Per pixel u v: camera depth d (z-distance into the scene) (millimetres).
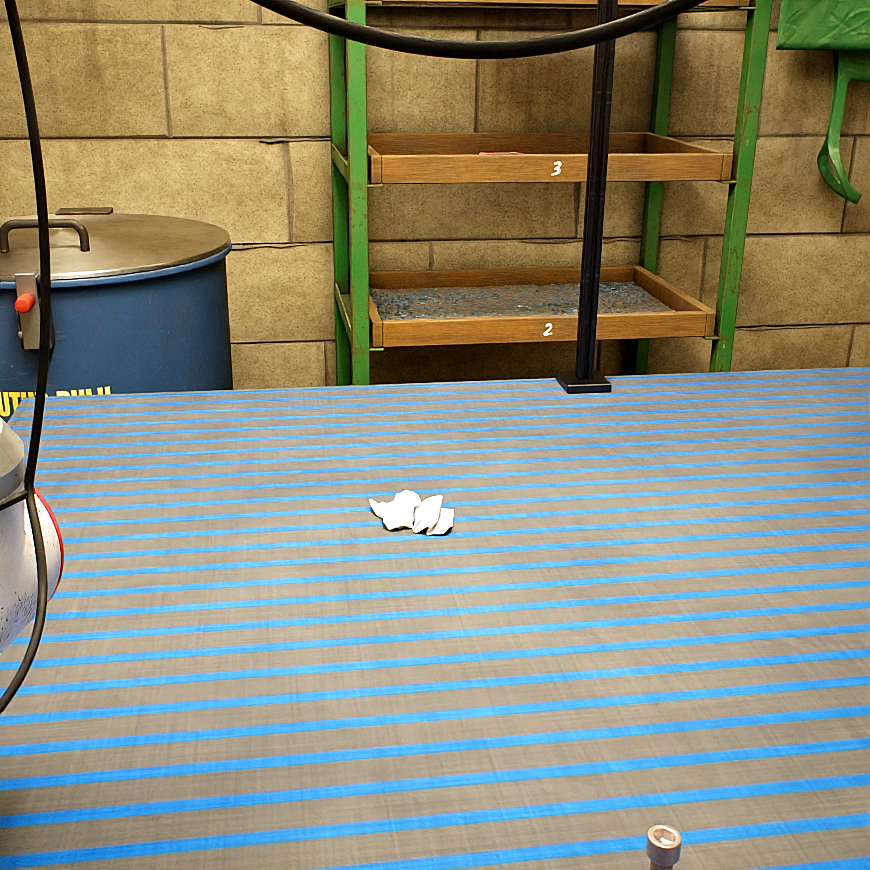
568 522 1032
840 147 2335
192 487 1101
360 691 765
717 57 2224
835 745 713
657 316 1929
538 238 2304
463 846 621
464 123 2191
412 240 2261
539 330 1903
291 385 2332
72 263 1608
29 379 1614
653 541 995
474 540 993
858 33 2127
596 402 1367
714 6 1753
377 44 276
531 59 2167
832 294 2457
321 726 726
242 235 2201
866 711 749
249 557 957
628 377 1467
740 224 1882
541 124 2216
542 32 2152
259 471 1142
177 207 2161
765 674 791
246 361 2297
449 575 929
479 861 610
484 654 812
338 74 2086
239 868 603
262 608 873
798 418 1318
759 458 1193
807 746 712
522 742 712
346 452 1196
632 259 2352
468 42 276
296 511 1049
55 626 843
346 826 635
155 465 1155
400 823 638
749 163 1845
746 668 798
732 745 712
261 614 864
